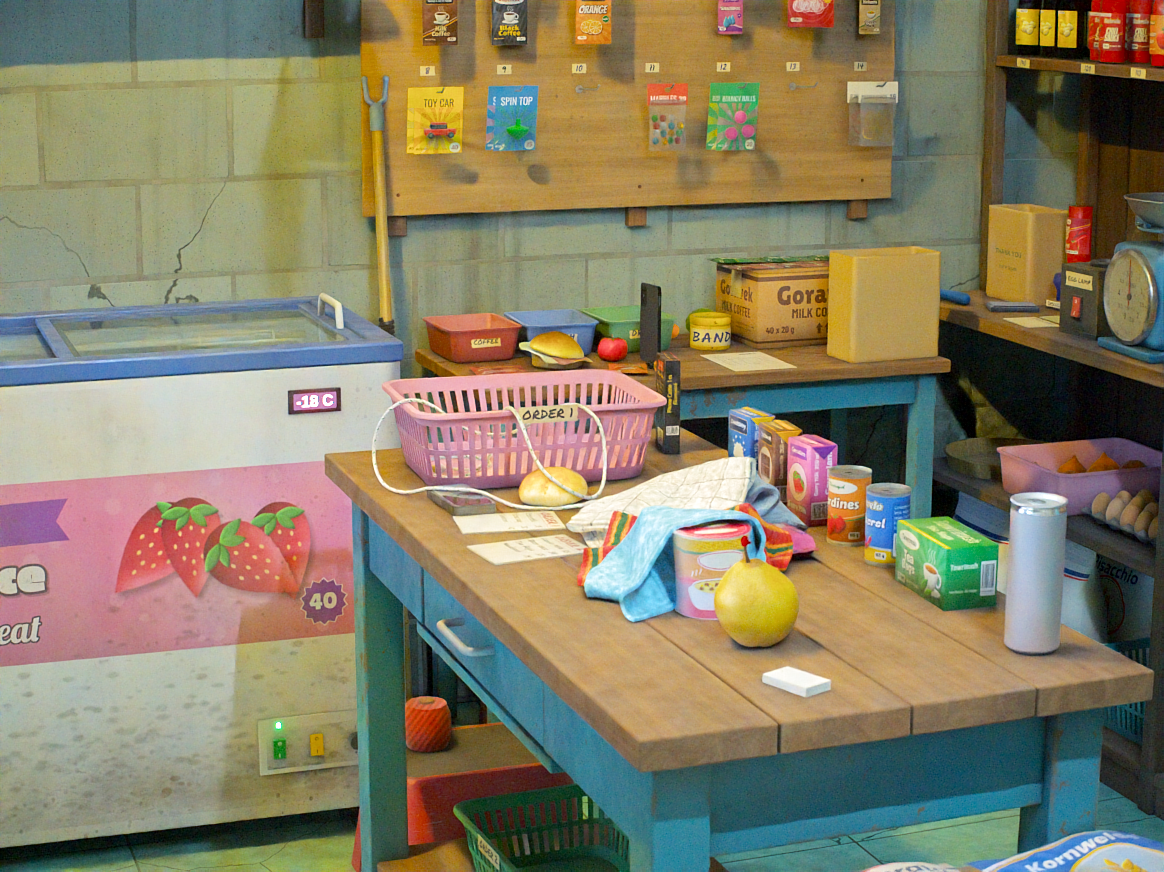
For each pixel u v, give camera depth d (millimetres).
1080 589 4060
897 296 4021
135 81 3880
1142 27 4062
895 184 4471
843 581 2415
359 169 4061
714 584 2258
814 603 2330
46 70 3816
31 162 3838
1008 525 4330
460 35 4045
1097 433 4636
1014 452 4246
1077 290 3948
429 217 4130
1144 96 4374
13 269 3866
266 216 4015
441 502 2736
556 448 2847
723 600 2158
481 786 3359
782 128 4319
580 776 2193
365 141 4021
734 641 2196
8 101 3801
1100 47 4065
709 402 3918
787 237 4408
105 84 3861
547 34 4106
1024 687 2050
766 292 4138
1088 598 4062
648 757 1914
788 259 4275
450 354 3988
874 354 4023
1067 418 4684
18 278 3872
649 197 4247
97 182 3892
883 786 2075
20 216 3852
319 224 4055
